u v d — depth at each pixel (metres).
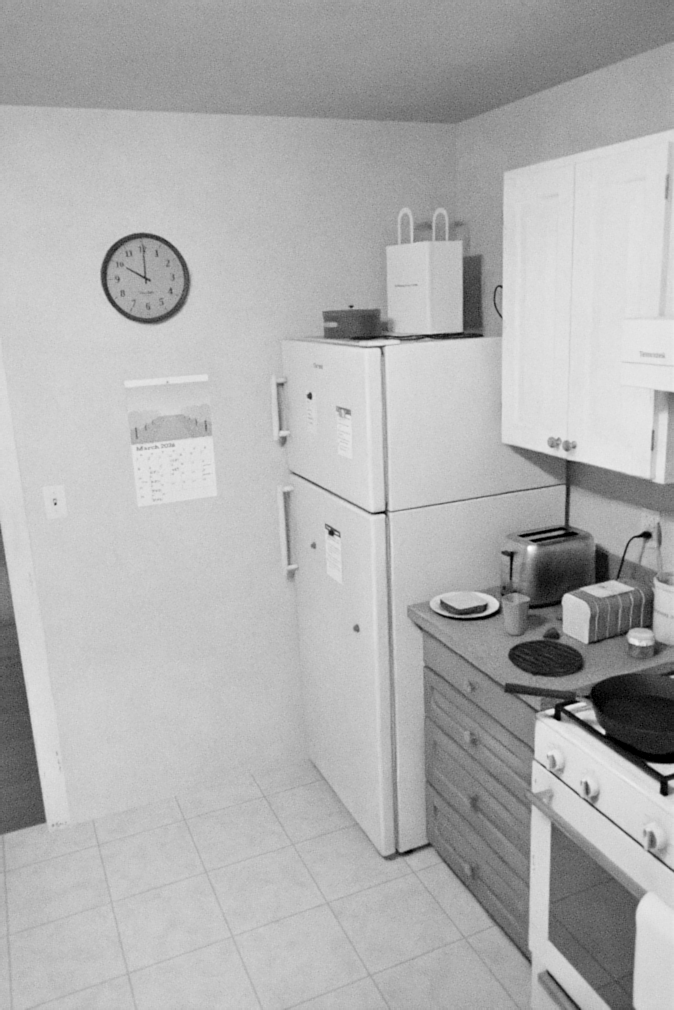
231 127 2.634
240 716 3.116
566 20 1.825
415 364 2.291
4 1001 2.203
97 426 2.668
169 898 2.554
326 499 2.645
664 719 1.726
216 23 1.739
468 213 2.950
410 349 2.274
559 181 2.011
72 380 2.606
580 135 2.371
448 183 2.982
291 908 2.490
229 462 2.877
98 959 2.330
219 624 2.997
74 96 2.303
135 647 2.886
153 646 2.912
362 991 2.184
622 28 1.902
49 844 2.834
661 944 1.434
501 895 2.216
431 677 2.417
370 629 2.460
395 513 2.371
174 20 1.709
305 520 2.859
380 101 2.534
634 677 1.834
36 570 2.690
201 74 2.134
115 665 2.871
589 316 1.986
